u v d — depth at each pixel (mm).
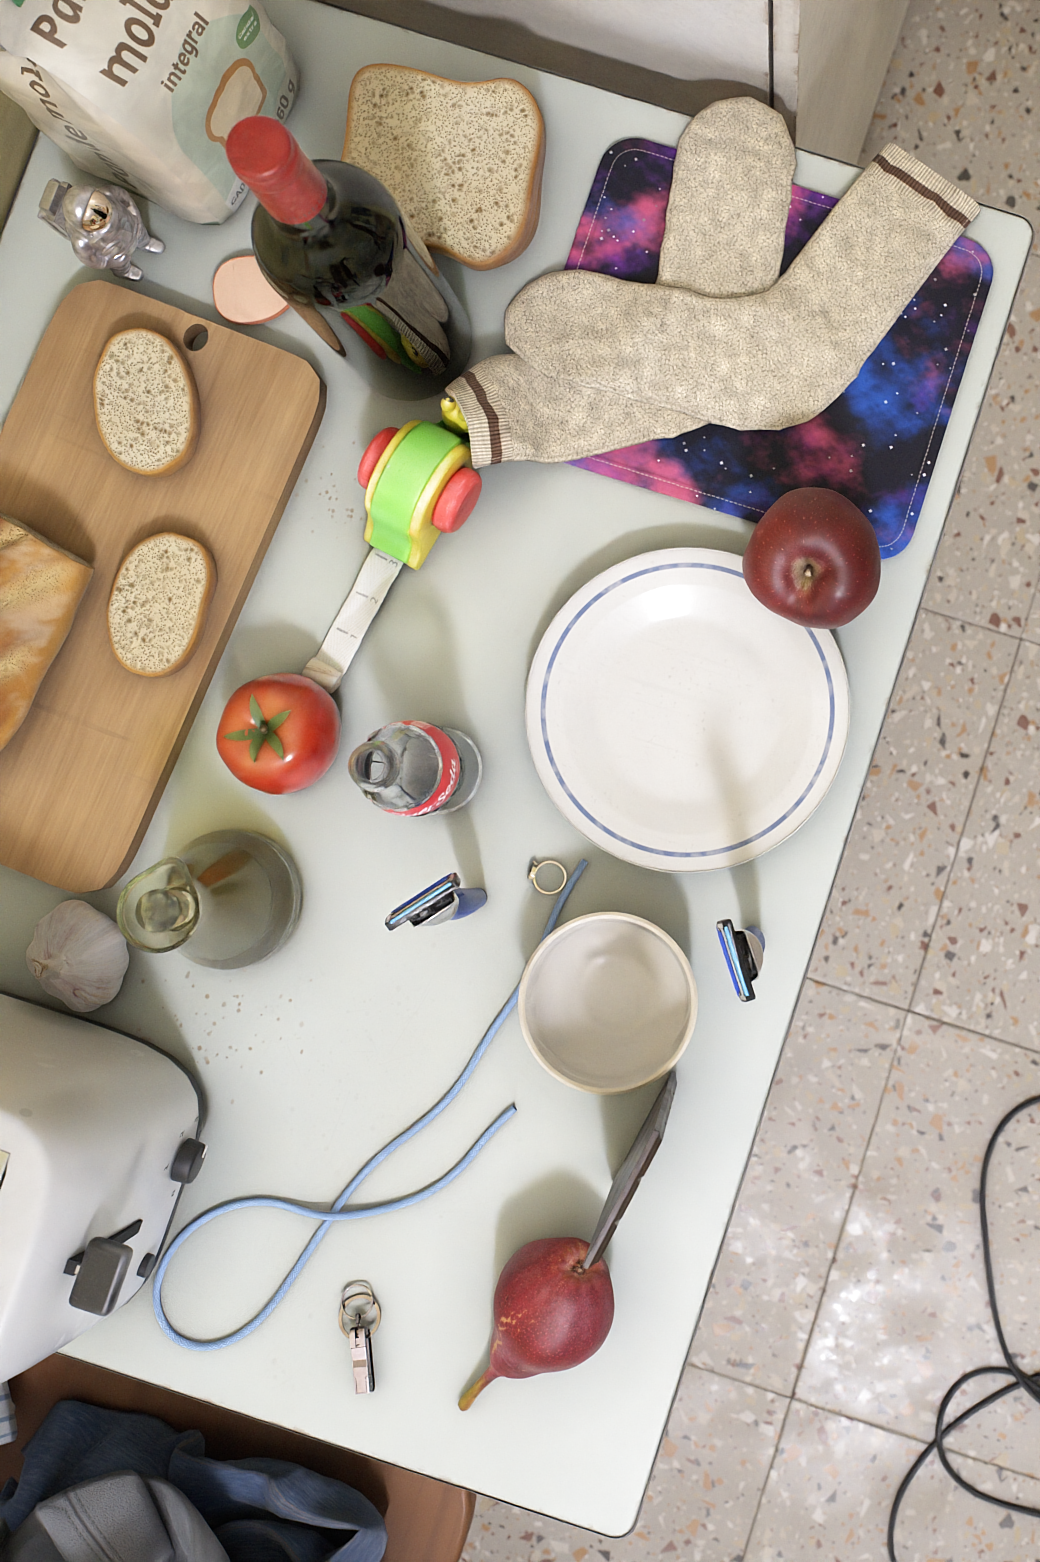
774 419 989
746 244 1000
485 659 987
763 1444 1653
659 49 1027
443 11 1073
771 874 974
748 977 827
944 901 1705
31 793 963
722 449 996
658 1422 944
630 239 1009
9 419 985
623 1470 941
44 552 932
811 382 991
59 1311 815
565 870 973
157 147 895
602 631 974
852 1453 1652
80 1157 802
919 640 1732
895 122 1787
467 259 969
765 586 911
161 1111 894
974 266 1007
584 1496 940
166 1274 952
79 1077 853
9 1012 918
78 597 952
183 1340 945
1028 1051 1690
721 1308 1666
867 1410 1656
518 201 972
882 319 996
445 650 987
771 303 988
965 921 1703
